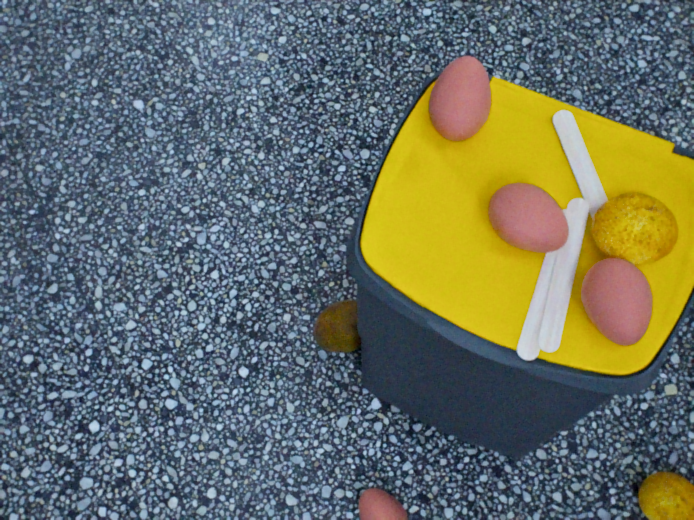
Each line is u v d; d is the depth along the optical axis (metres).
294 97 1.493
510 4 1.566
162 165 1.442
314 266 1.381
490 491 1.258
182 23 1.543
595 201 0.881
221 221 1.407
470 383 1.012
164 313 1.349
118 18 1.544
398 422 1.292
